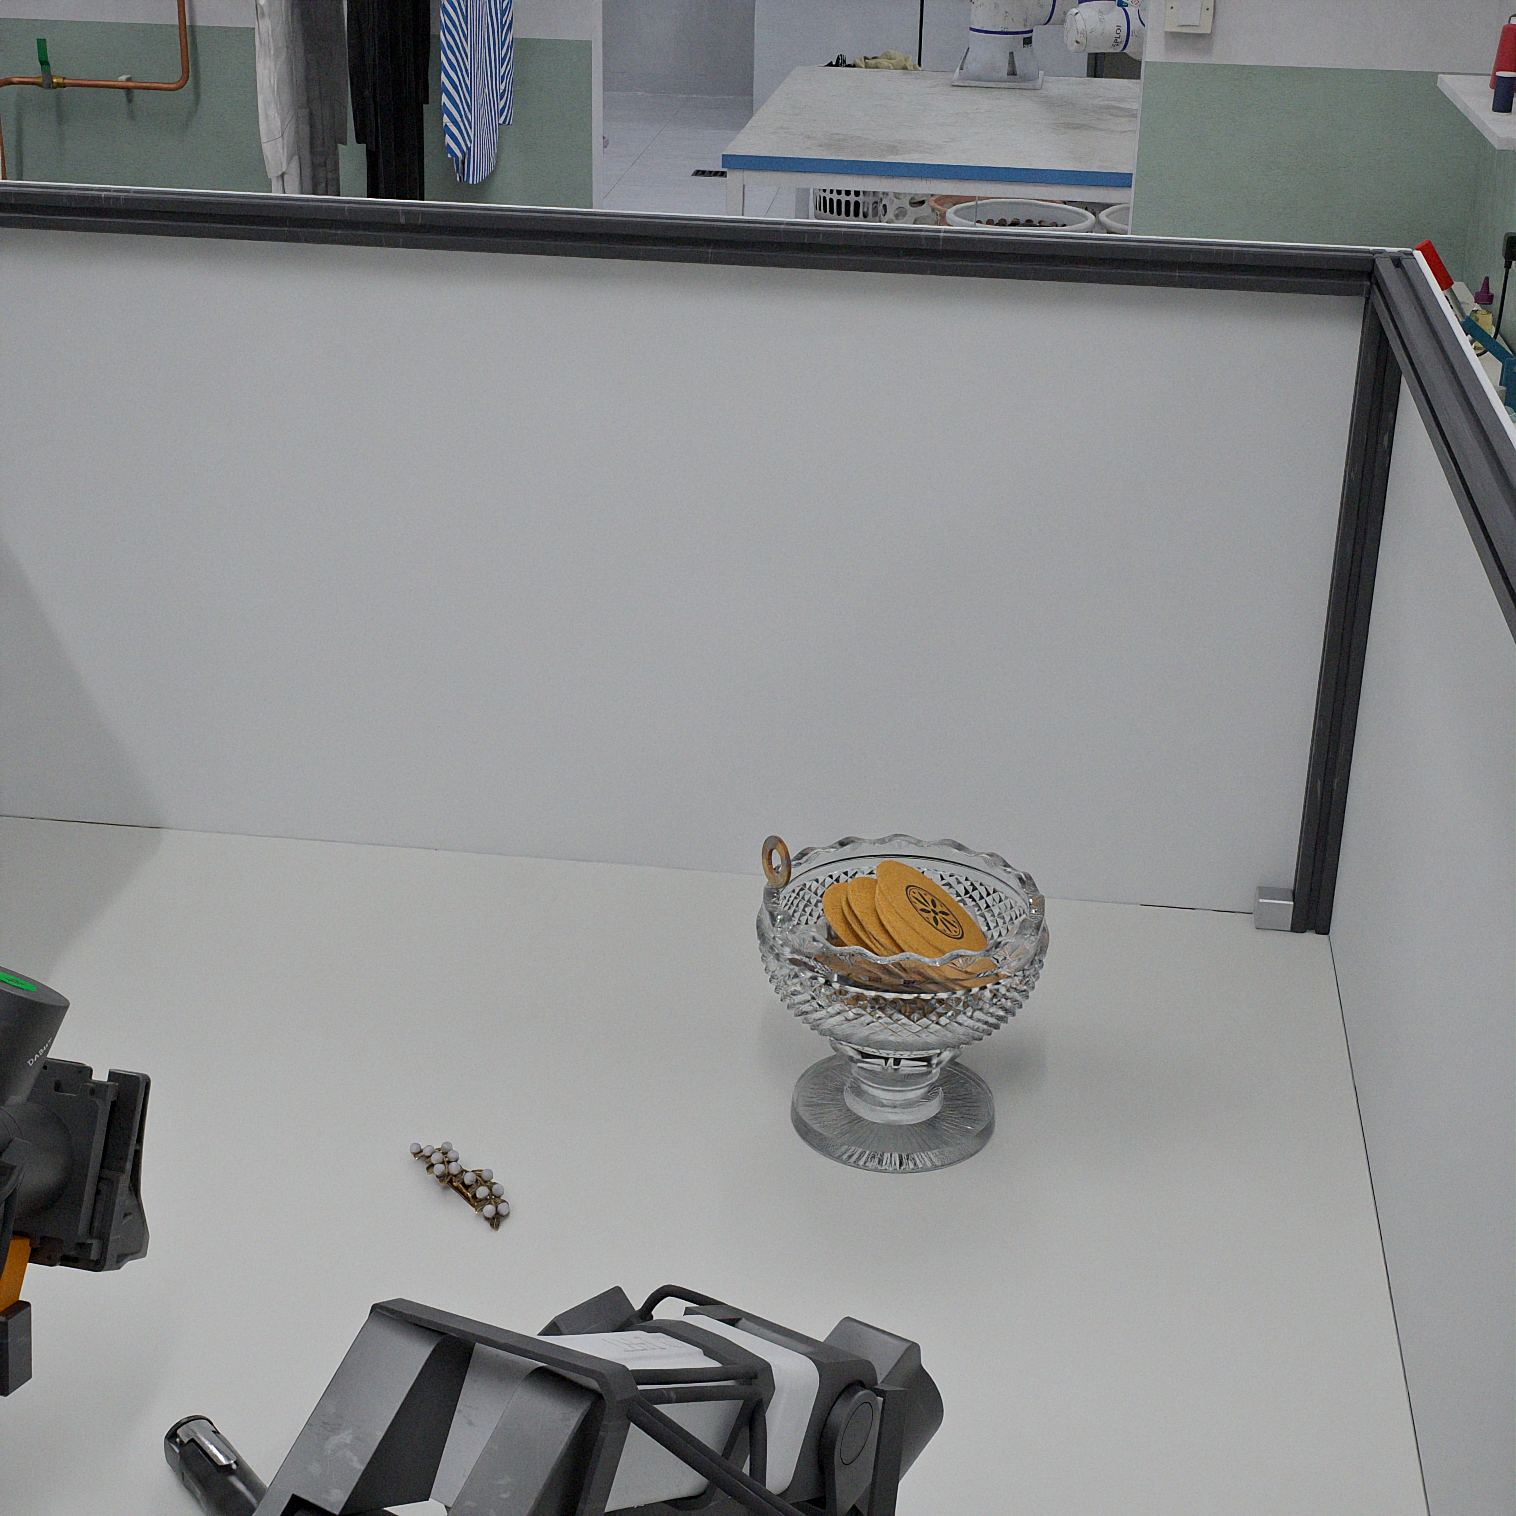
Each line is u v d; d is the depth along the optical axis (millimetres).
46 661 2116
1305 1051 1856
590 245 1881
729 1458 924
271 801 2141
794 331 1917
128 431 2023
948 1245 1617
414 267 1937
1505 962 1288
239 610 2073
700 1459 812
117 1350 1499
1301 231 4671
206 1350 1501
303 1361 1493
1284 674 1976
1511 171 4263
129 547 2063
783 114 5698
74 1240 1236
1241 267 1831
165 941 1976
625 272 1916
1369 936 1795
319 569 2049
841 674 2025
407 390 1977
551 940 1991
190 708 2116
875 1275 1585
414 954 1965
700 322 1924
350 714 2098
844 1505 1008
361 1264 1584
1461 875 1436
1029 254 1841
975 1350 1517
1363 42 4525
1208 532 1938
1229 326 1872
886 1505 1013
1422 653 1643
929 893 1723
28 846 2127
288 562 2050
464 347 1957
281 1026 1857
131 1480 1393
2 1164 1169
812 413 1941
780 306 1911
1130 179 5127
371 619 2061
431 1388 824
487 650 2058
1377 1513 1390
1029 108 5852
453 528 2019
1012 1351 1517
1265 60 4556
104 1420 1439
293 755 2121
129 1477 1395
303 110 4421
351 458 2006
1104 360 1895
